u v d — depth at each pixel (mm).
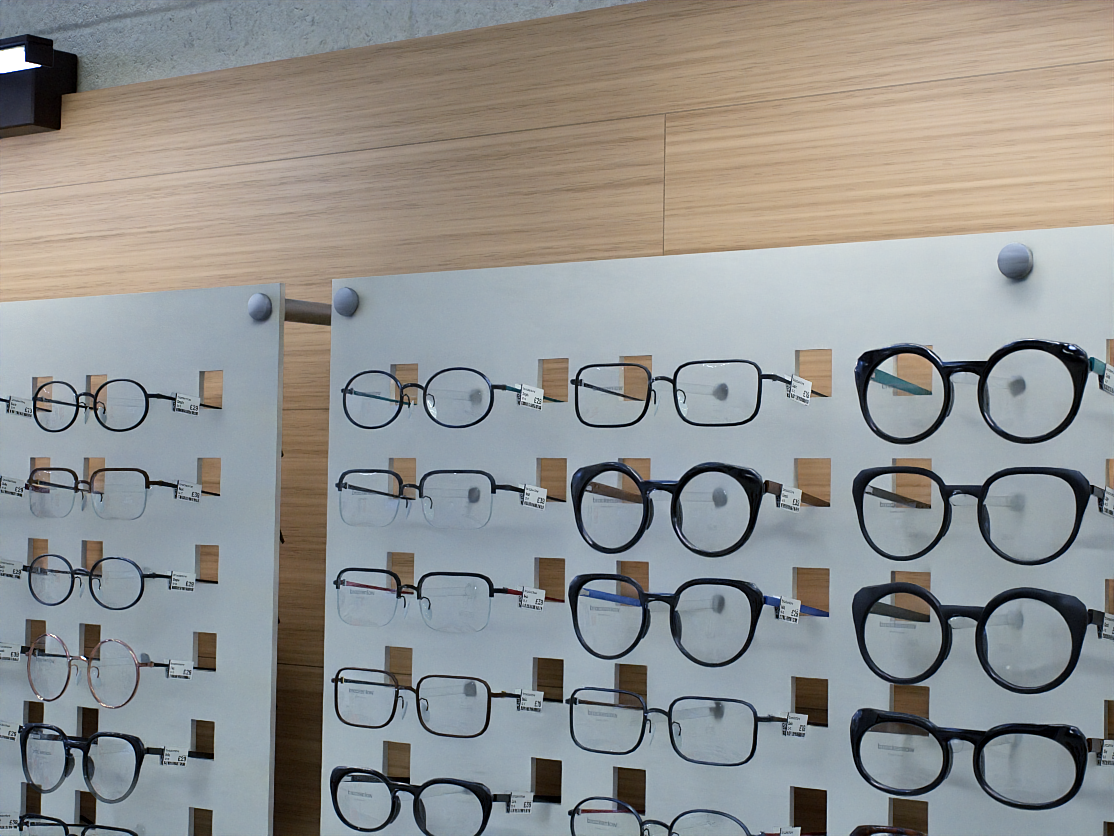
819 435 1167
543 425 1286
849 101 1303
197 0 1697
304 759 1563
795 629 1171
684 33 1381
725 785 1195
